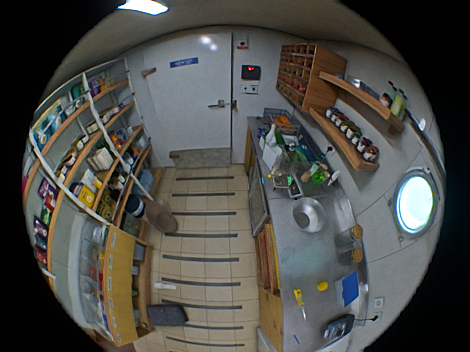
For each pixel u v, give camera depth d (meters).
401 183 0.267
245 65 0.988
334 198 0.851
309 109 0.787
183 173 2.107
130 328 0.364
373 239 0.449
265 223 1.012
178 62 0.858
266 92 1.282
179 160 2.001
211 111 1.398
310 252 0.631
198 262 1.329
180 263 1.301
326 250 0.626
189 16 0.308
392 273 0.190
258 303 1.042
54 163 0.305
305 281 0.529
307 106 0.798
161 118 1.377
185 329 0.770
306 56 0.529
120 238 0.829
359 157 0.510
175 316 0.812
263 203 1.024
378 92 0.289
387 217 0.369
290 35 0.643
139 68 0.820
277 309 0.548
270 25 0.518
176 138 1.661
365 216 0.557
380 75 0.196
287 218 0.767
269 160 0.969
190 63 0.895
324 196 0.831
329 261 0.580
